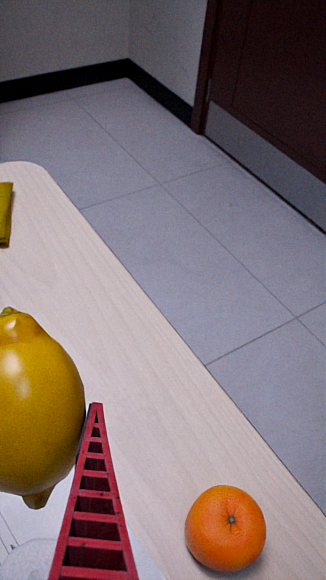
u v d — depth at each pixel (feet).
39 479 0.562
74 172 6.564
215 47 6.497
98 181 6.467
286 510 1.386
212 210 6.232
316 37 5.110
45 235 2.089
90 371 1.649
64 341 1.724
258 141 6.444
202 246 5.754
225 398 1.618
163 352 1.725
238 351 4.762
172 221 6.023
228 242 5.838
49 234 2.096
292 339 4.913
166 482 1.415
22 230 2.100
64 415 0.569
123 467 1.435
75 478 0.476
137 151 7.029
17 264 1.961
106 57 8.193
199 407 1.589
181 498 1.387
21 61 7.454
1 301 1.825
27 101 7.782
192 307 5.100
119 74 8.499
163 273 5.404
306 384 4.563
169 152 7.075
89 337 1.744
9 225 2.084
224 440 1.517
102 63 8.188
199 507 1.237
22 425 0.539
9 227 2.076
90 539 0.403
